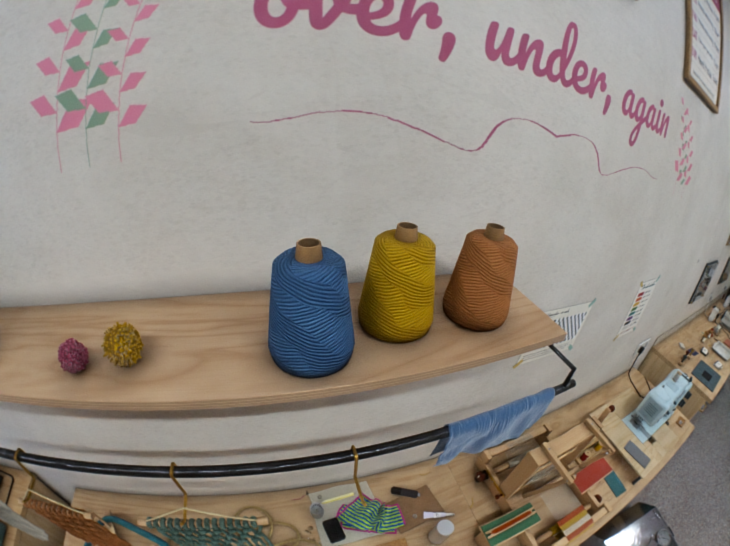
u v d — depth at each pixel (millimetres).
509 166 562
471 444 422
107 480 711
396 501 916
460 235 607
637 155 654
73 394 280
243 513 823
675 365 1300
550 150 570
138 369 345
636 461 867
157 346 389
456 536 789
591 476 845
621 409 1135
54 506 242
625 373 1447
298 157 457
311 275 323
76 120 317
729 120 760
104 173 372
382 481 993
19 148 292
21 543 376
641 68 521
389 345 441
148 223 432
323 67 401
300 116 428
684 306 1452
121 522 620
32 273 387
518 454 1074
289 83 400
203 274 501
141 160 385
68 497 726
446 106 476
